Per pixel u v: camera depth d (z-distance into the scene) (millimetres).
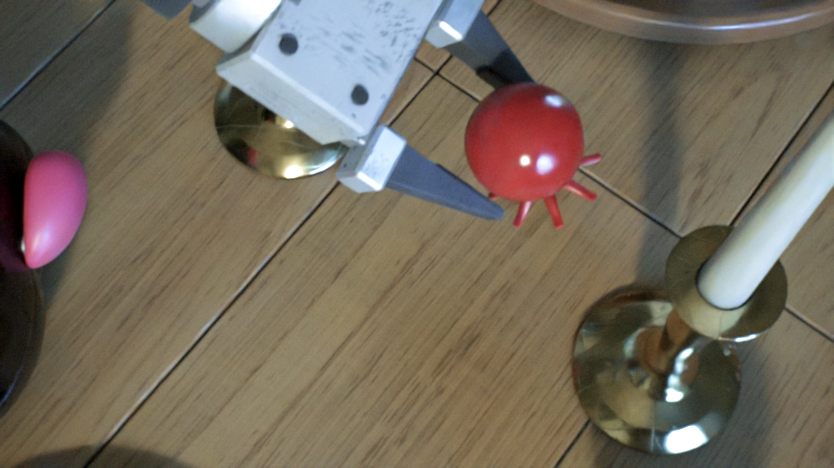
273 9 340
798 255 629
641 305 604
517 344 607
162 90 666
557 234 632
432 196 383
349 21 356
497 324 611
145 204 637
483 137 372
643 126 660
